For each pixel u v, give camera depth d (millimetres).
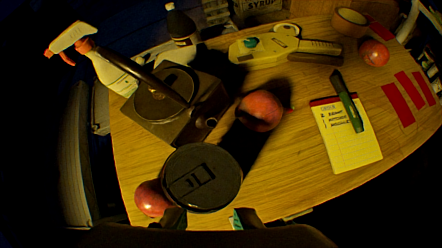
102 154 1053
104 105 736
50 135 678
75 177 567
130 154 324
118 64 122
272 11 1379
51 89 1683
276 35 317
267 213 252
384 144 249
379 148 243
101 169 1050
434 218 496
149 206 217
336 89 280
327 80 308
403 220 665
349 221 780
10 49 1063
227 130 308
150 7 1810
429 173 708
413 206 674
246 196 267
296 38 307
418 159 777
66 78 1655
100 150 1059
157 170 305
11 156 1589
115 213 933
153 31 1568
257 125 247
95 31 202
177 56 352
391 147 244
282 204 253
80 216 509
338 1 388
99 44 1728
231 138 302
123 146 333
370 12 383
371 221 741
